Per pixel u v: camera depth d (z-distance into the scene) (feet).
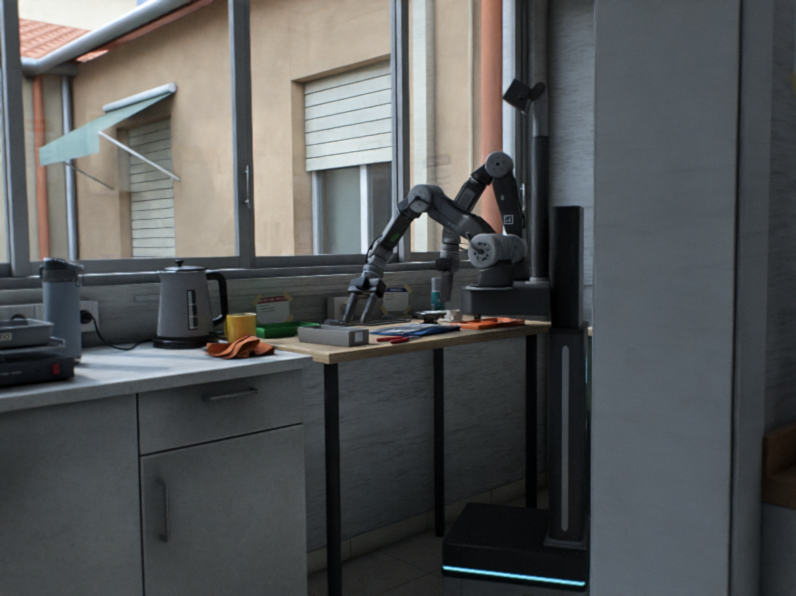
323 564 9.145
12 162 6.825
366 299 9.451
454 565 7.800
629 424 3.229
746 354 2.922
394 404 9.845
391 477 9.867
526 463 8.937
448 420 10.539
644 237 3.131
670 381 3.083
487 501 11.127
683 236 3.010
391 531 9.869
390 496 9.870
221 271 8.236
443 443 10.017
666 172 3.046
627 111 3.155
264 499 6.389
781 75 3.087
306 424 8.922
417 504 10.207
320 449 9.076
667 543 3.132
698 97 2.935
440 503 10.044
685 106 2.974
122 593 5.598
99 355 6.638
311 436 8.978
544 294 7.272
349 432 9.363
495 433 11.226
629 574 3.269
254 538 6.340
